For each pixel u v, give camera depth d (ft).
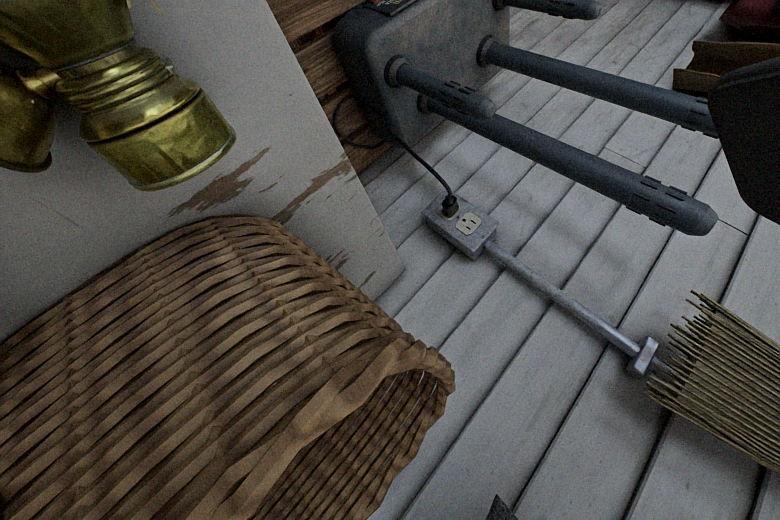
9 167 0.370
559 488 1.030
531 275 1.398
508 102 2.312
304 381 0.433
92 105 0.407
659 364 1.121
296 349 0.475
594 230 1.590
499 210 1.736
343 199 1.035
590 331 1.305
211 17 0.575
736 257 1.404
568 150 1.263
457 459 1.112
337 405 0.407
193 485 0.360
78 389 0.469
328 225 1.041
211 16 0.574
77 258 0.598
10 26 0.334
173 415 0.417
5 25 0.332
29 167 0.394
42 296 0.587
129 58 0.419
